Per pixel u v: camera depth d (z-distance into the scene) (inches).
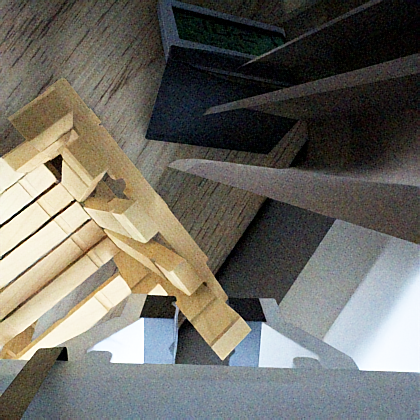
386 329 4.31
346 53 5.01
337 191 2.17
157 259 4.04
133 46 8.38
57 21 7.83
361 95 4.09
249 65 6.71
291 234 9.04
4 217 6.41
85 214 6.82
